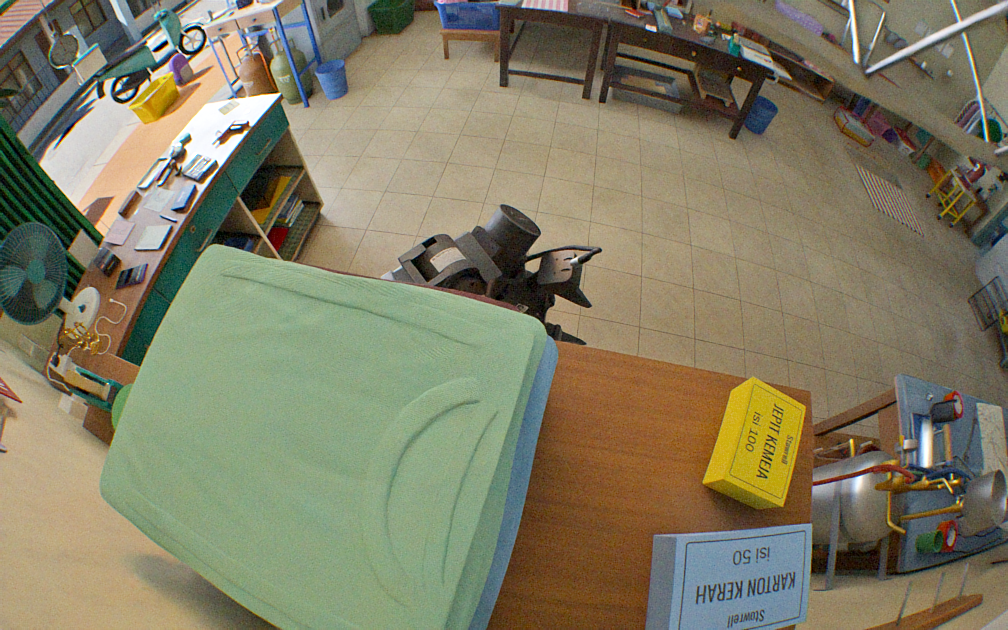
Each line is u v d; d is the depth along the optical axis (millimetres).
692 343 1875
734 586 242
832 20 2392
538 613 282
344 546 198
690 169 2397
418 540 200
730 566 249
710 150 2506
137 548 226
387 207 2203
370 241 2103
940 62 1849
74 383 490
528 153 2396
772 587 238
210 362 237
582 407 354
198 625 168
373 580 189
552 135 2480
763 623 226
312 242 2107
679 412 352
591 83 2545
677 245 2118
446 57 2932
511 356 246
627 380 365
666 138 2527
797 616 224
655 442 341
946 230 2490
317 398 230
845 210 2372
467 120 2542
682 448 338
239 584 181
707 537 260
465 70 2854
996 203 1925
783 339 1890
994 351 1877
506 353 246
